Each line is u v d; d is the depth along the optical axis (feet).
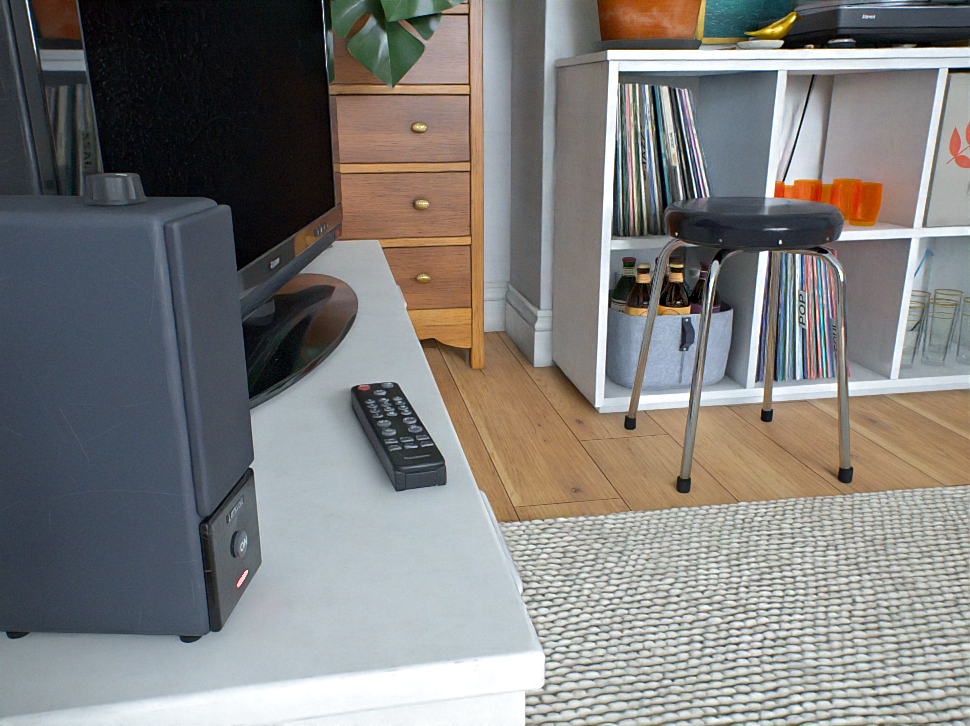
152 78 2.202
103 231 1.274
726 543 4.393
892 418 6.159
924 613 3.798
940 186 6.125
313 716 1.414
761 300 6.138
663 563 4.176
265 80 3.279
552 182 6.966
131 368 1.338
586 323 6.243
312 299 3.772
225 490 1.483
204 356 1.379
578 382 6.541
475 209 6.912
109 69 1.960
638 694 3.271
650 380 6.245
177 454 1.379
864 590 3.965
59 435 1.382
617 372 6.346
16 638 1.517
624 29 5.746
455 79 6.591
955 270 7.429
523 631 1.521
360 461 2.240
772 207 4.822
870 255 6.679
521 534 4.482
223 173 2.765
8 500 1.424
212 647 1.484
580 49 6.694
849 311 6.985
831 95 7.175
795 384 6.428
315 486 2.096
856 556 4.266
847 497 4.875
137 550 1.437
